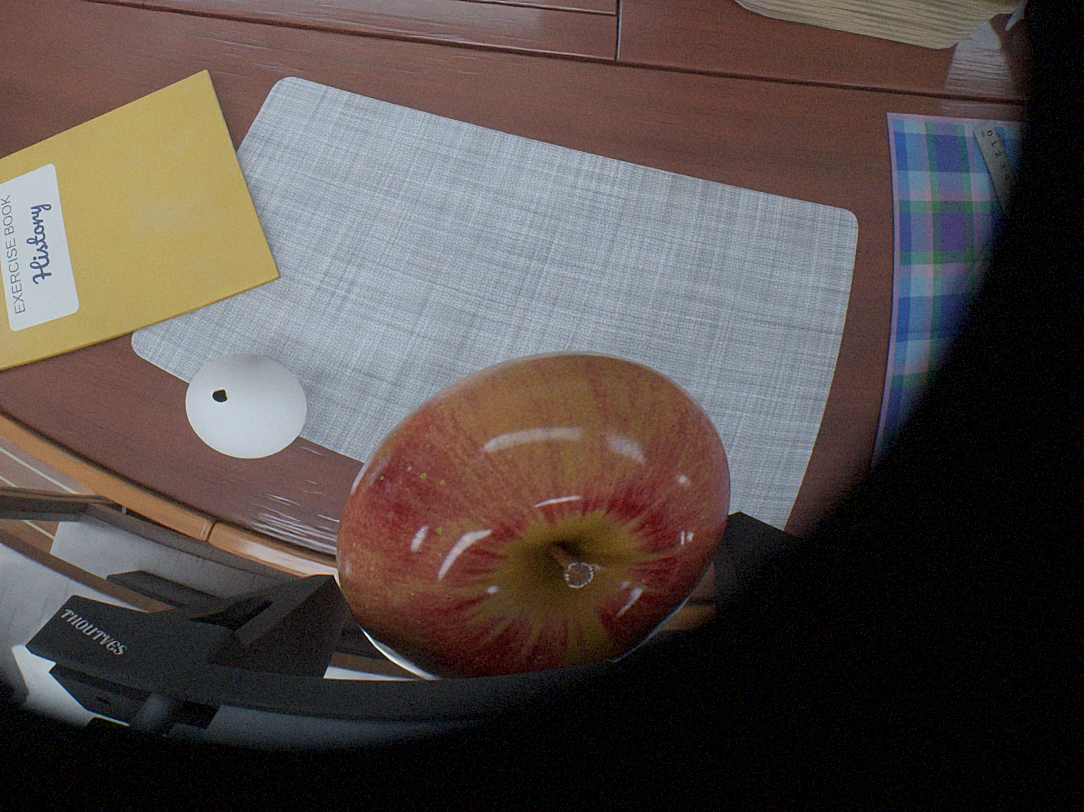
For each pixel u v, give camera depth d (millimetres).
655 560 64
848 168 309
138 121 484
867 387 219
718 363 273
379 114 442
